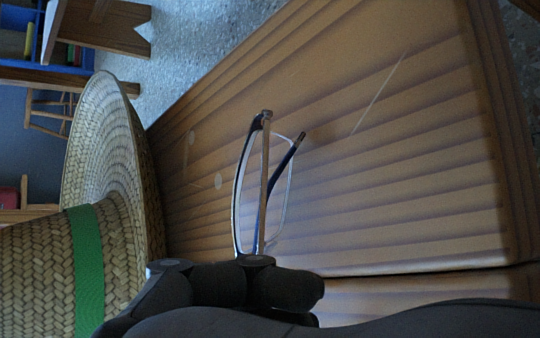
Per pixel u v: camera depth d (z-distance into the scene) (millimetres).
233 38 1223
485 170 125
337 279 181
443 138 139
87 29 1727
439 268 138
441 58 140
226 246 258
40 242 394
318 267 188
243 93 252
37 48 3092
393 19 159
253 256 120
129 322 74
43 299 374
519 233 121
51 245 395
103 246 408
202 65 1390
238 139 253
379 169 162
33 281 374
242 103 252
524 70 530
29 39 2818
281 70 220
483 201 125
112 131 506
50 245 394
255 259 117
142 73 1953
